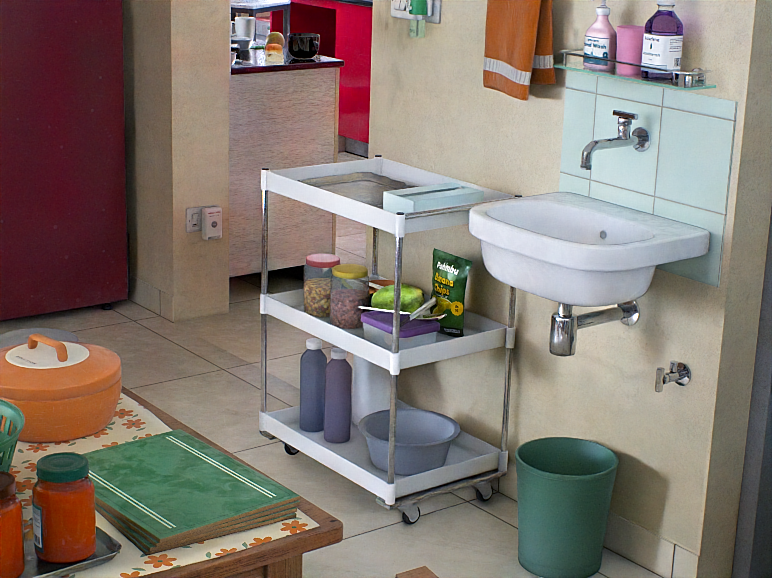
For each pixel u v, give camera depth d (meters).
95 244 5.122
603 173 3.361
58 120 4.922
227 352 4.845
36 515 1.751
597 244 2.987
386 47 3.942
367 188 3.809
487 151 3.678
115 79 5.013
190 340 4.952
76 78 4.924
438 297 3.707
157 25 4.918
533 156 3.546
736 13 2.999
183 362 4.737
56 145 4.940
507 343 3.659
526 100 3.408
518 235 3.076
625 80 3.271
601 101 3.332
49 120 4.902
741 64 3.008
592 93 3.351
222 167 5.101
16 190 4.892
